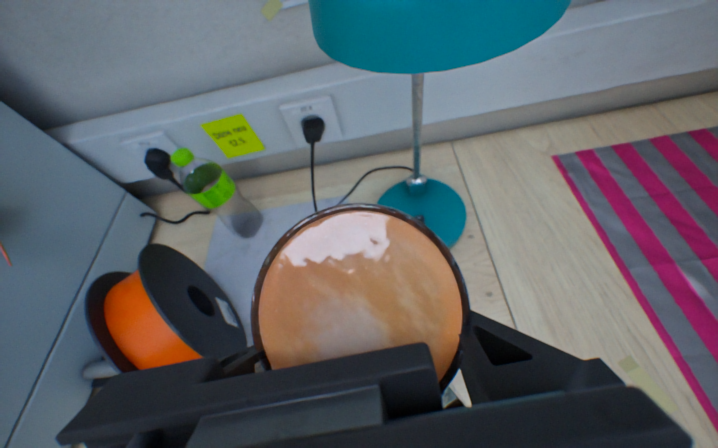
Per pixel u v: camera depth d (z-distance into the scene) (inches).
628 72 17.14
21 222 15.58
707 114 20.31
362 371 2.38
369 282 3.98
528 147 21.76
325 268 4.03
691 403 12.74
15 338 14.62
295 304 3.99
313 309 3.97
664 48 16.05
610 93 21.03
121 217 21.37
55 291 16.61
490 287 16.94
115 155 19.94
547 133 22.11
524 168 20.84
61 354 16.42
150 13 15.11
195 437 2.30
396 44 4.20
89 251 18.78
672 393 13.02
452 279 3.94
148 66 17.36
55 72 17.30
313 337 3.93
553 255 17.22
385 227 4.07
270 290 4.03
